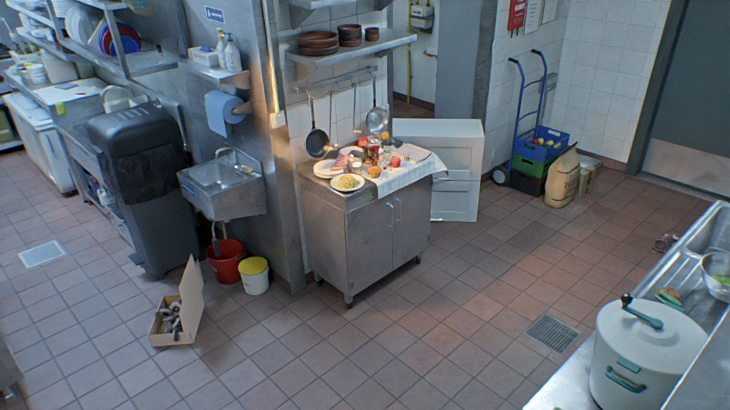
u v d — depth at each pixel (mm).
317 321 3304
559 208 4395
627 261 3772
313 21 2829
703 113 4351
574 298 3441
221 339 3190
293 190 3181
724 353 922
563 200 4364
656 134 4685
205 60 2873
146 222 3420
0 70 5206
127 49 3460
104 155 3196
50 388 2907
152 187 3319
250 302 3474
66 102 4235
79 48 3493
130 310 3433
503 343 3114
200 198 3069
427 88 6323
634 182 4762
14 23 5770
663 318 1627
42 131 4372
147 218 3413
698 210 4334
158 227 3496
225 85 3072
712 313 2086
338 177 3026
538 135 4750
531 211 4375
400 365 2985
